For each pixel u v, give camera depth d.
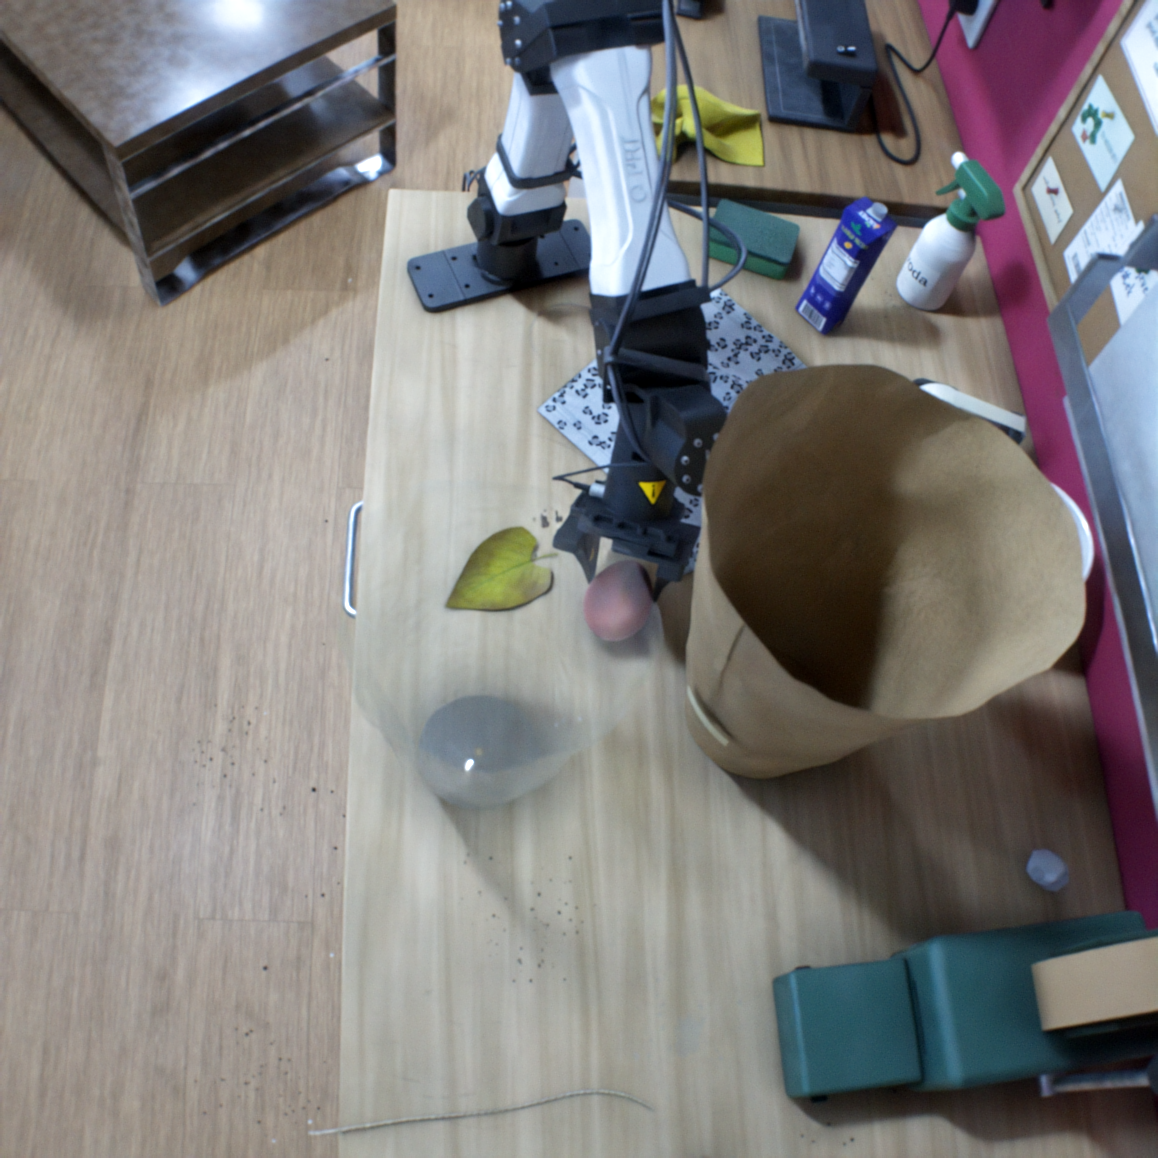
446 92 2.541
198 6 1.963
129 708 1.837
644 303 0.850
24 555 1.925
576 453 1.129
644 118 0.817
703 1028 0.909
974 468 0.806
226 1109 1.592
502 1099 0.865
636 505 0.936
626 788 0.991
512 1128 0.856
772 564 0.963
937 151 1.370
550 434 1.135
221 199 2.119
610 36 0.829
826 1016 0.866
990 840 1.012
